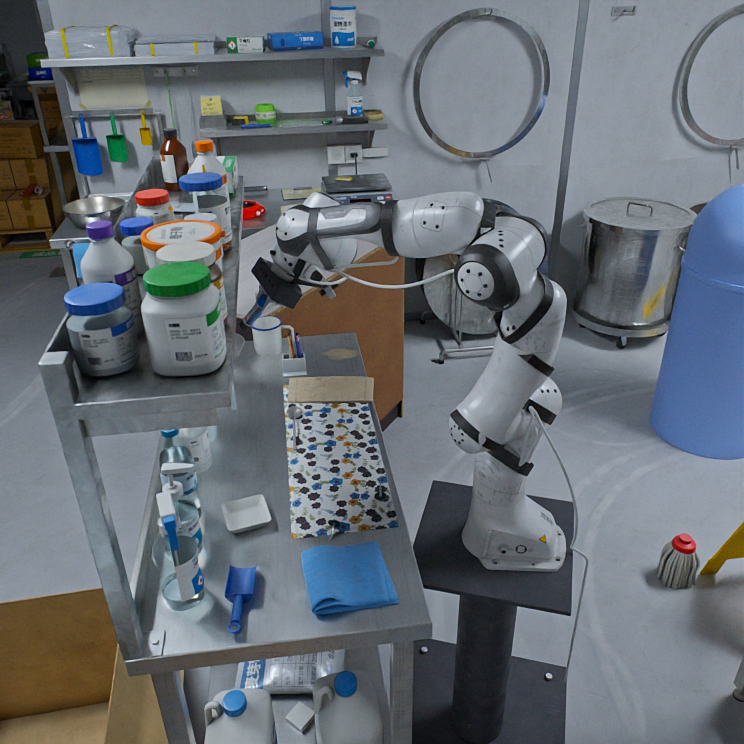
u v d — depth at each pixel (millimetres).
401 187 3629
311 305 2293
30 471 2868
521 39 3357
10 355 3736
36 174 5171
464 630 1656
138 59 2949
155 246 1076
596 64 3462
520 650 2086
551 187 3741
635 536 2491
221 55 2985
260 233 2735
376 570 1263
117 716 1461
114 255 976
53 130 5087
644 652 2074
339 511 1410
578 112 3565
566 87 3496
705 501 2646
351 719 1455
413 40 3293
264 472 1524
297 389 1810
